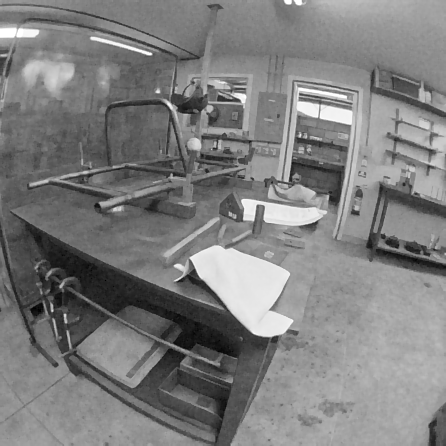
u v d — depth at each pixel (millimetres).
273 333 373
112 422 816
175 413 797
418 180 2713
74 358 948
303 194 1172
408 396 935
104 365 902
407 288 2189
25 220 638
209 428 745
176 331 1216
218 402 877
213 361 479
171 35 2461
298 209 1044
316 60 2817
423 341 1394
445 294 2019
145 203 850
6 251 993
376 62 2168
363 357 1350
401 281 2333
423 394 902
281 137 3251
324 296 2061
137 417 887
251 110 3385
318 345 1495
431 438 520
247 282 438
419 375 1074
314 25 1750
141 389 885
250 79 3249
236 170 1287
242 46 2787
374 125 2792
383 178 2831
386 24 1210
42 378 904
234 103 3484
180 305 576
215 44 2793
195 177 938
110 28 2012
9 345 1000
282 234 761
